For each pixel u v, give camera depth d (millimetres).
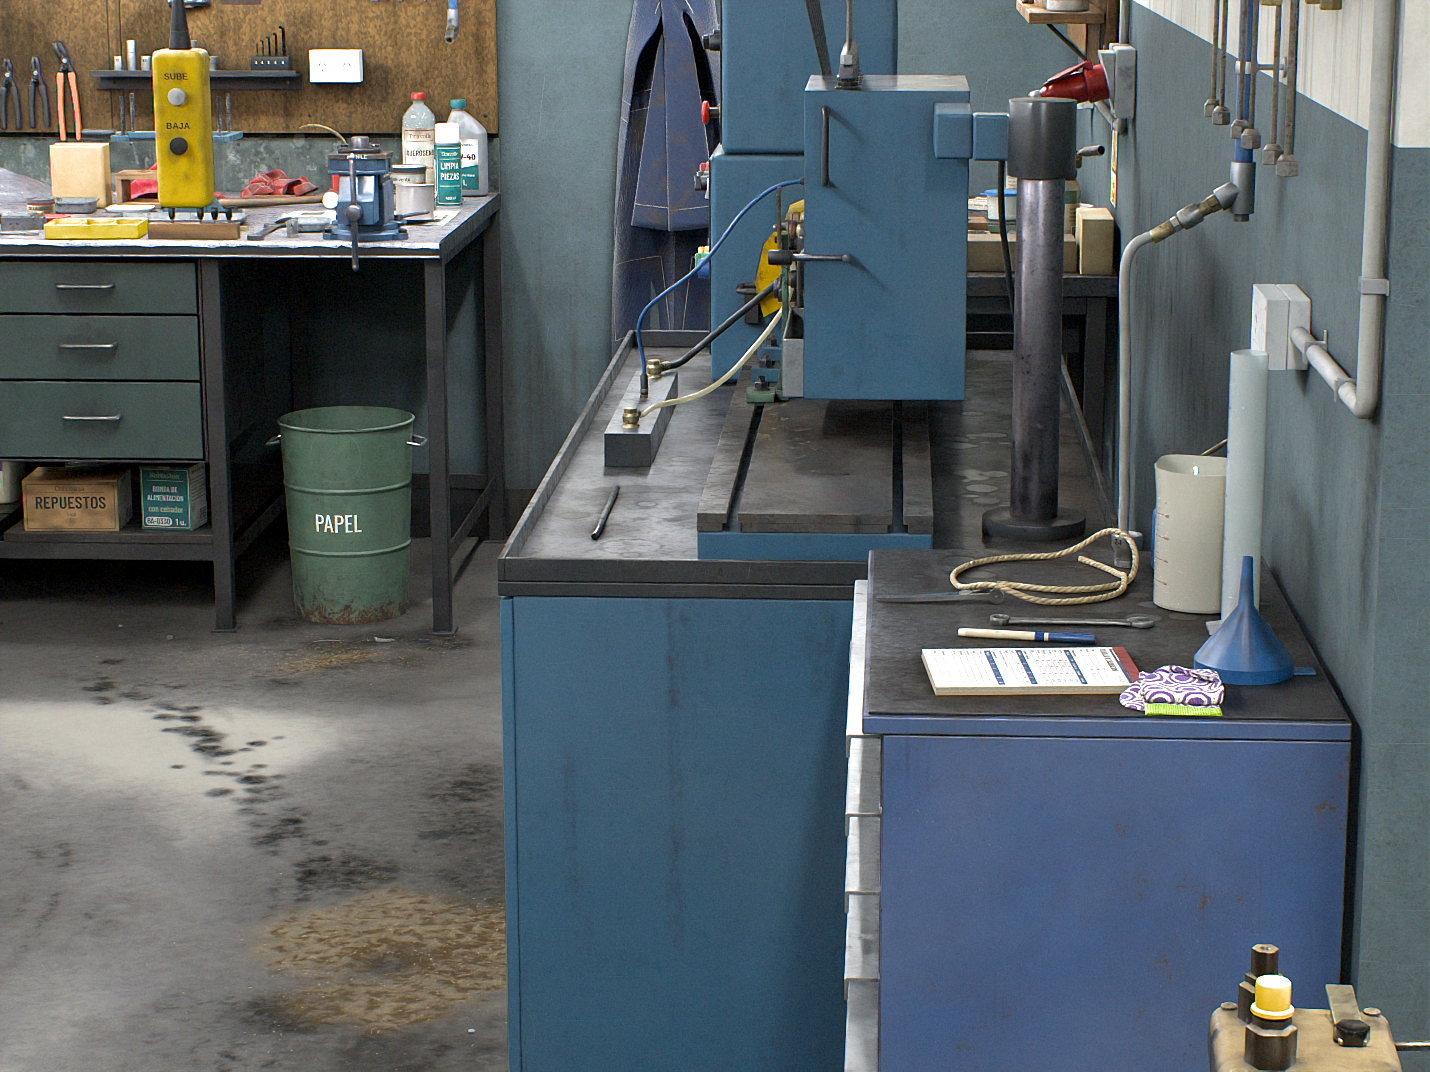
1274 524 3510
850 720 2956
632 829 3807
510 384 7629
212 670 6444
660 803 3797
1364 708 2834
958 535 3994
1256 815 2866
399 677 6384
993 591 3286
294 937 4830
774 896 3815
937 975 2921
